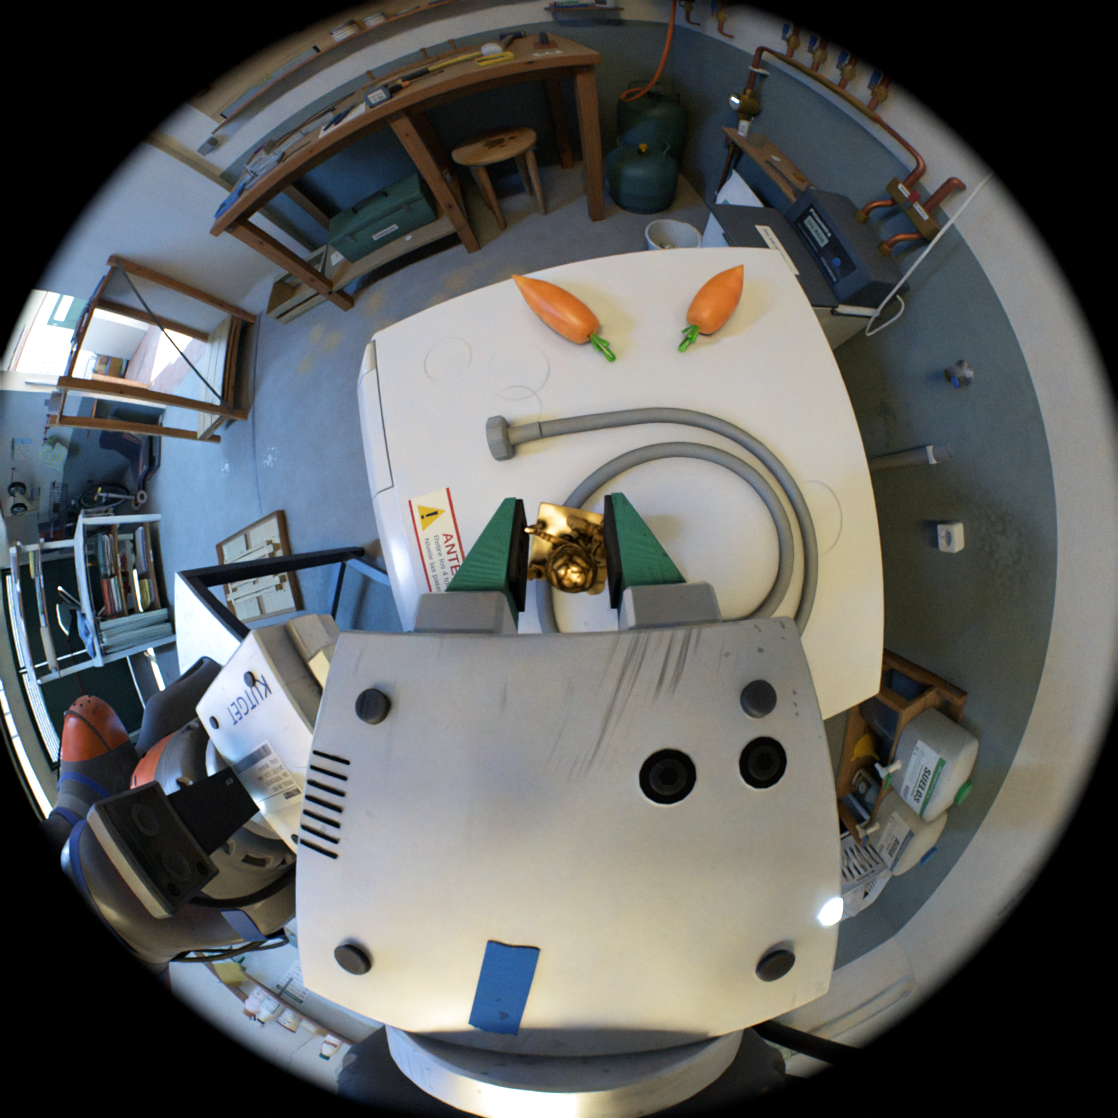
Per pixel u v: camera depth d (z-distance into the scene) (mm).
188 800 59
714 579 334
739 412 315
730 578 332
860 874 548
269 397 1326
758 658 52
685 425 324
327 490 1309
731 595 333
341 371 1259
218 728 94
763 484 305
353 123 299
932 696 510
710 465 325
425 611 77
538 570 135
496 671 55
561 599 355
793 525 318
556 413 339
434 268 1168
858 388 726
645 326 319
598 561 106
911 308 380
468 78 260
